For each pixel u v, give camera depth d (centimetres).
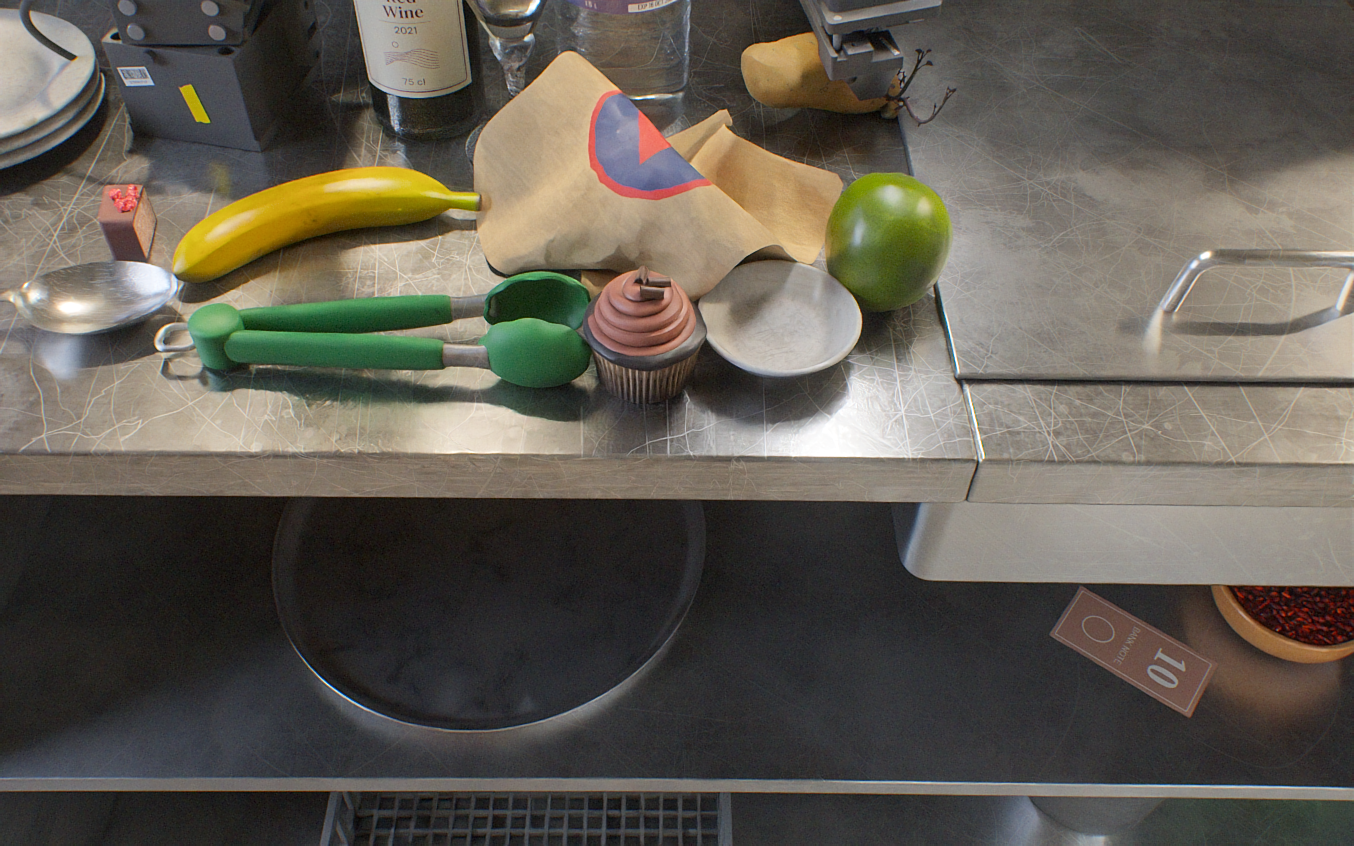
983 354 65.6
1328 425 63.4
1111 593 109.8
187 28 72.3
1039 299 68.6
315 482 62.4
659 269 67.3
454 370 64.9
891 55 73.1
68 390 63.4
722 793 120.3
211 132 77.1
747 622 106.9
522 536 112.4
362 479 62.2
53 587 108.1
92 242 71.3
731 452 61.3
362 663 103.3
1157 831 128.9
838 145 79.2
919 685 103.1
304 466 61.4
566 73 70.0
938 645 105.7
